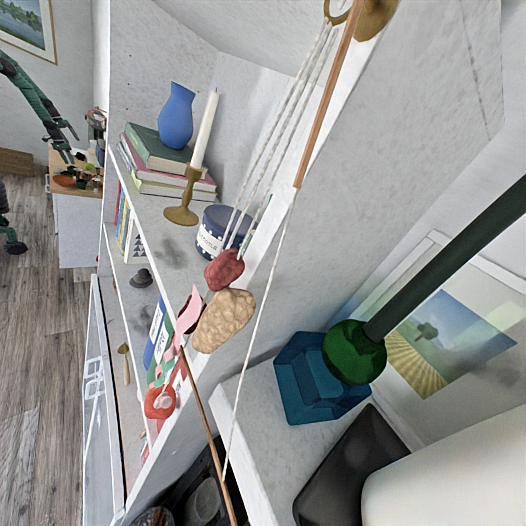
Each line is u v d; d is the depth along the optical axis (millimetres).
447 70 153
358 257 297
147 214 498
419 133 184
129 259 726
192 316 194
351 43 119
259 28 313
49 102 1826
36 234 2259
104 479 682
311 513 218
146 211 505
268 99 549
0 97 2697
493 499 159
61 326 1713
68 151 1823
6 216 2290
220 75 706
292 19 234
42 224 2383
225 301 170
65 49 2709
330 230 207
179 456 486
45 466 1216
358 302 416
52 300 1832
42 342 1595
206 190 662
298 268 221
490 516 158
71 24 2634
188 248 465
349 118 132
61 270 2063
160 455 391
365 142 154
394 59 123
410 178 229
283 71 489
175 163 579
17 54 2583
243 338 260
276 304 248
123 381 724
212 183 664
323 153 138
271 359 339
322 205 174
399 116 156
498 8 143
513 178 275
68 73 2820
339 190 173
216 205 489
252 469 232
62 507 1150
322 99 99
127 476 583
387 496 219
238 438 250
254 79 586
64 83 2850
